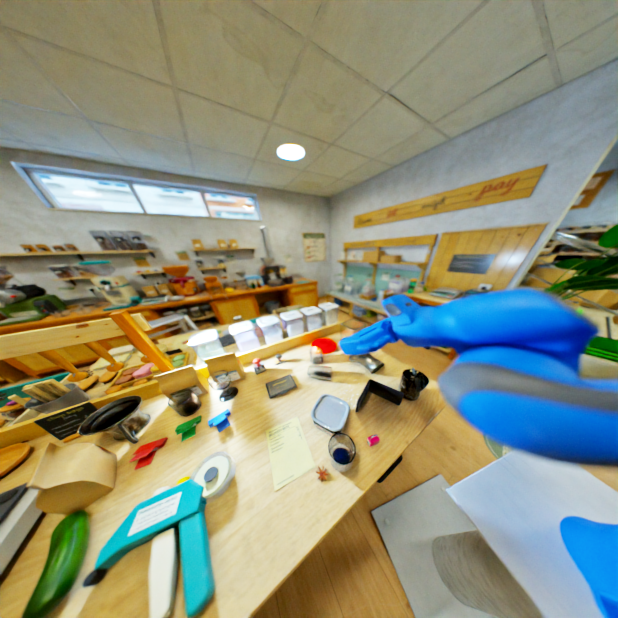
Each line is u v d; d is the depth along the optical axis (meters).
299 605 0.560
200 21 0.681
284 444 0.447
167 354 0.972
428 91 1.036
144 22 0.678
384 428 0.477
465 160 1.472
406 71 0.906
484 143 1.352
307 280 3.080
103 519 0.330
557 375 0.139
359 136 1.415
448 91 1.039
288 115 1.169
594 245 1.848
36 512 0.324
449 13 0.686
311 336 0.929
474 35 0.770
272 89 0.978
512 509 0.316
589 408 0.104
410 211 1.973
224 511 0.335
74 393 0.651
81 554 0.279
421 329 0.237
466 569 0.471
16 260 1.649
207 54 0.795
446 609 0.541
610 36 0.785
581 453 0.106
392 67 0.883
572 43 0.807
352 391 0.605
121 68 0.838
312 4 0.646
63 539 0.289
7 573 0.277
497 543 0.281
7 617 0.243
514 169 1.274
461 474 0.865
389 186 2.095
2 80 0.874
